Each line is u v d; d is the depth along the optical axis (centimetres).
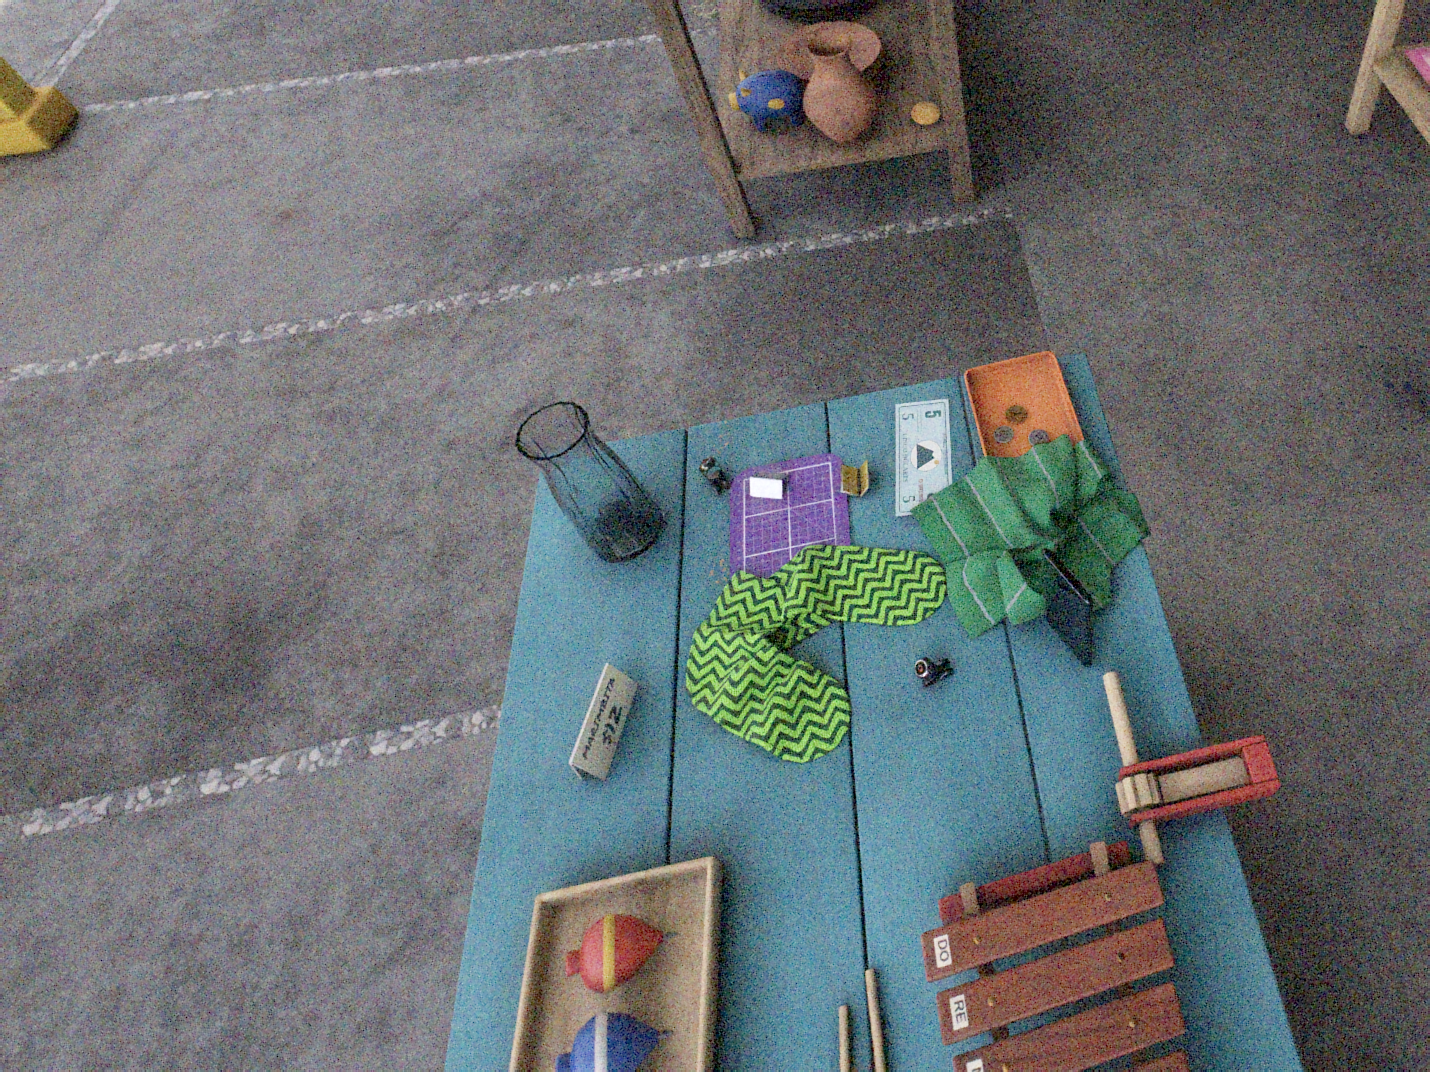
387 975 140.6
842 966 80.5
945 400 118.6
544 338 220.4
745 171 229.0
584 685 95.7
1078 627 91.3
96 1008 137.9
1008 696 95.2
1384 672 170.6
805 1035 77.4
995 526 107.2
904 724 93.4
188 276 232.7
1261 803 156.4
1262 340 221.0
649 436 115.3
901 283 232.3
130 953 142.2
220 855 150.8
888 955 81.0
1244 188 255.6
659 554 105.1
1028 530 102.9
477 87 283.6
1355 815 155.3
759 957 80.9
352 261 236.3
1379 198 253.2
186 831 153.0
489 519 189.8
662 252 238.8
